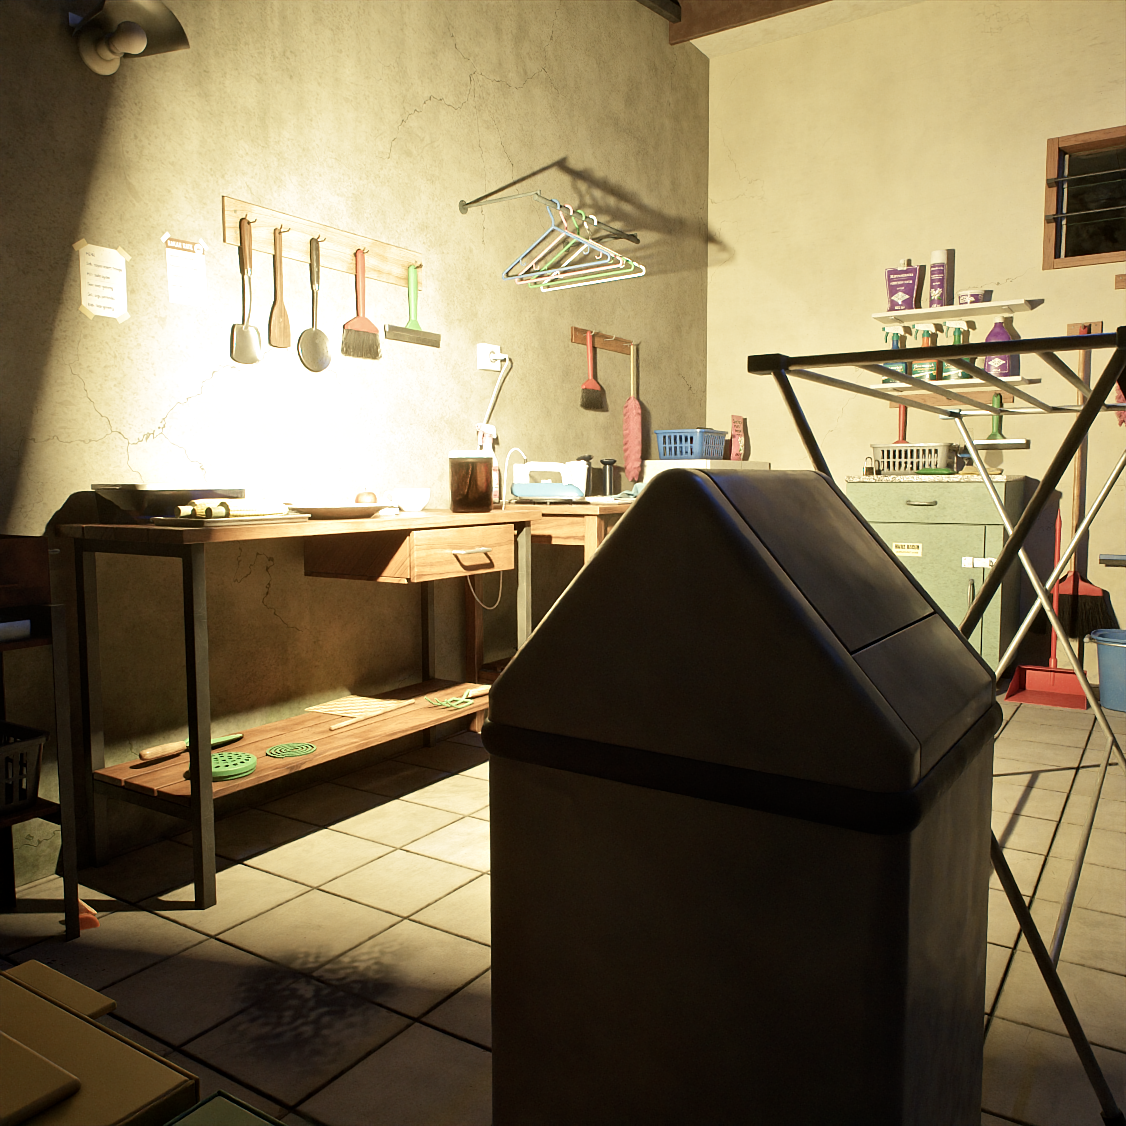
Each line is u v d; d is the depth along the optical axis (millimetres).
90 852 2070
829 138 4291
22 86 1911
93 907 1873
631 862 764
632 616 747
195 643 1818
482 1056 1385
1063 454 1207
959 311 3902
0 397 1901
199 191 2261
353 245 2666
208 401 2307
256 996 1547
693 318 4546
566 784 795
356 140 2676
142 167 2136
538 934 823
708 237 4643
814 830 674
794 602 691
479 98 3126
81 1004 599
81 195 2022
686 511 715
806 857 679
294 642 2564
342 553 2433
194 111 2241
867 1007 662
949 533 3631
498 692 831
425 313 2949
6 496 1919
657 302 4232
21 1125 484
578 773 787
